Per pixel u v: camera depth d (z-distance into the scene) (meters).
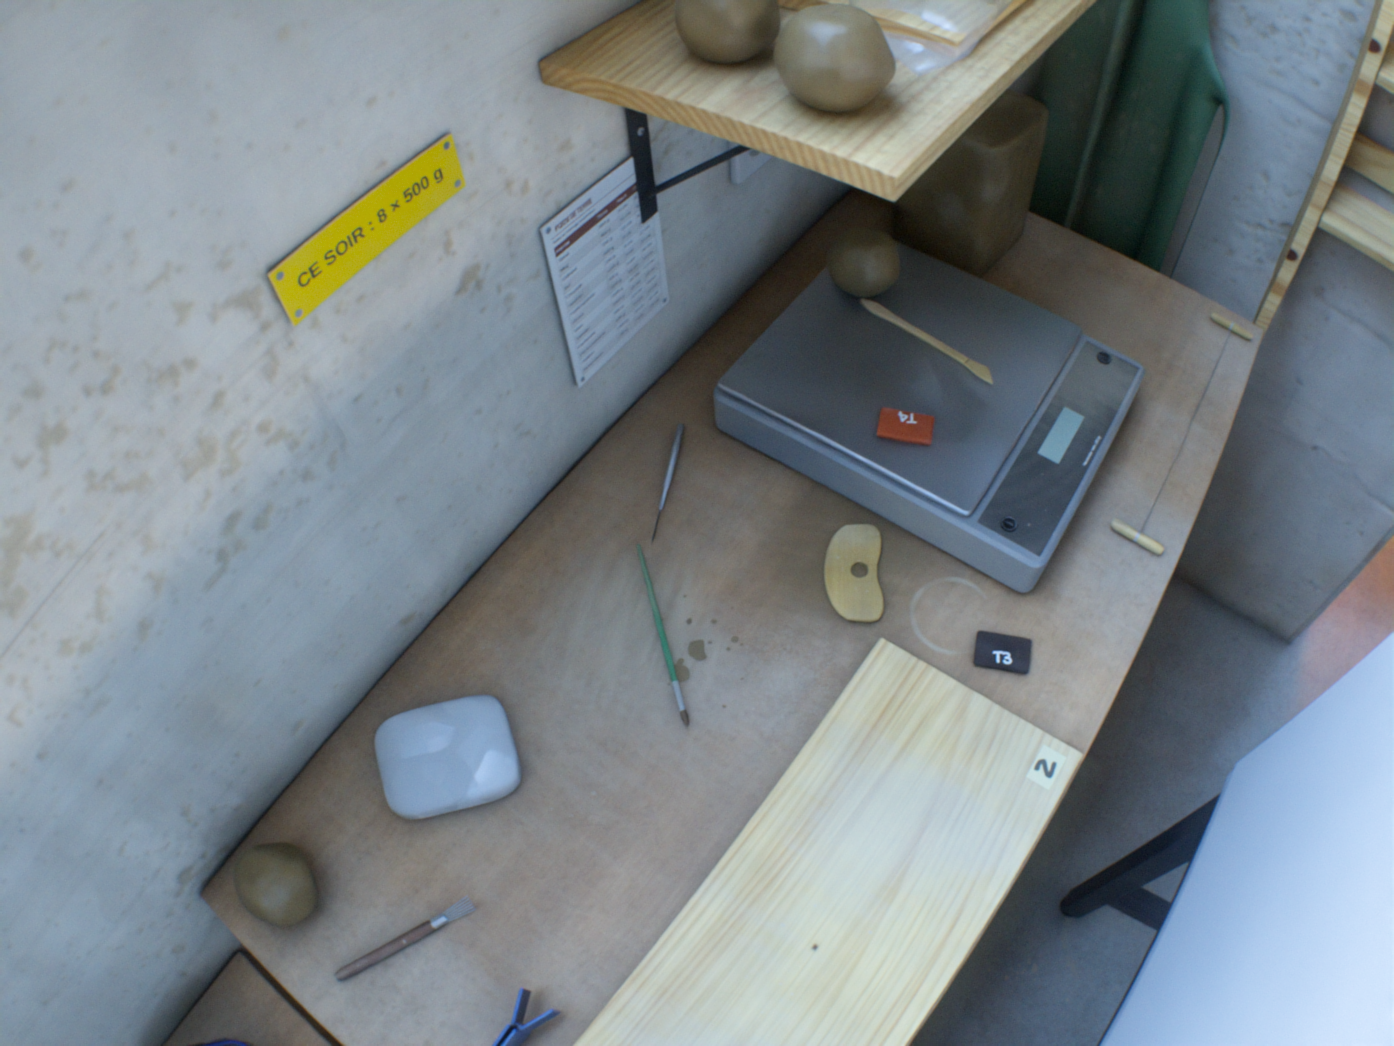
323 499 0.696
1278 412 1.397
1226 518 1.663
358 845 0.786
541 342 0.842
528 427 0.895
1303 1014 0.449
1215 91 0.975
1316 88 0.938
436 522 0.840
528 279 0.776
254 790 0.780
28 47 0.309
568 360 0.895
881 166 0.537
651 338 1.004
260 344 0.567
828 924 0.719
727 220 1.007
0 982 0.541
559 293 0.816
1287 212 1.121
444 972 0.723
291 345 0.591
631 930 0.741
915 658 0.842
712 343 1.083
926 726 0.806
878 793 0.777
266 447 0.616
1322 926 0.502
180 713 0.651
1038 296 1.107
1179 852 1.077
